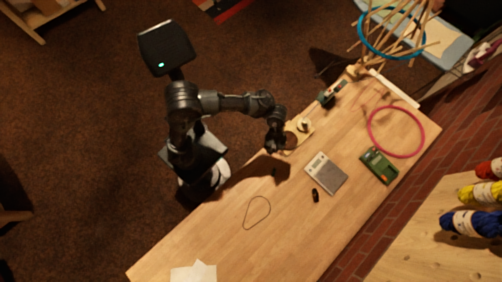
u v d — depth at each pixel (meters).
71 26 2.550
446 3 2.637
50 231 1.844
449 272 0.522
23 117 2.170
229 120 2.208
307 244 1.069
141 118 2.194
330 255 1.055
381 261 0.734
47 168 2.013
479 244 0.520
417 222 0.751
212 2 2.718
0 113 2.179
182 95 0.623
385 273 0.677
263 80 2.369
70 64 2.382
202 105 0.658
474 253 0.512
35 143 2.087
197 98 0.650
